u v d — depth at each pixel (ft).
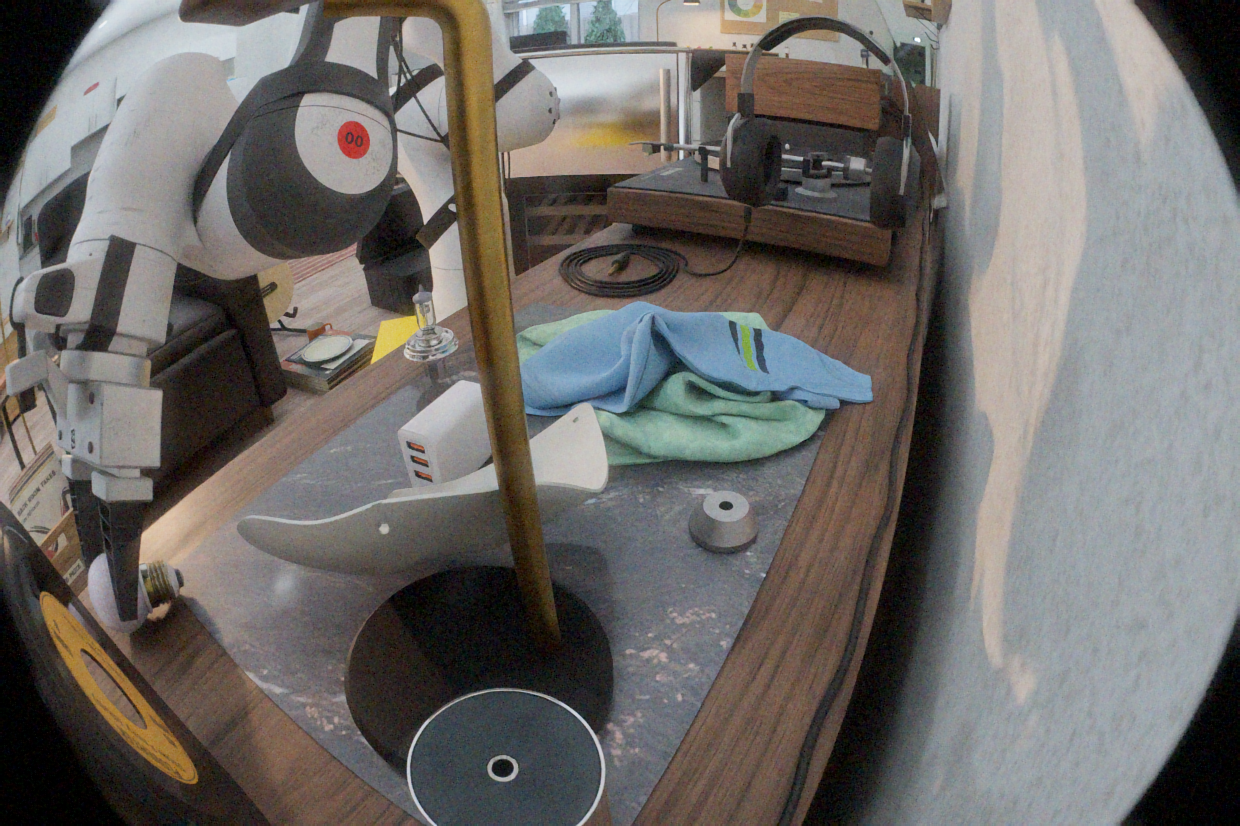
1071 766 0.265
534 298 1.963
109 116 9.670
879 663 1.845
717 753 0.686
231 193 0.754
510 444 0.576
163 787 0.289
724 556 0.992
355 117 0.802
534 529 0.644
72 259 0.603
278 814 0.542
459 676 0.736
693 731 0.719
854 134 3.189
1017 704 0.468
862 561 0.964
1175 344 0.299
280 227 0.784
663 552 1.006
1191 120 0.179
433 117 2.029
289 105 0.720
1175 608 0.212
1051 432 0.673
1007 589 0.688
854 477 1.155
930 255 6.654
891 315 1.819
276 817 0.536
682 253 2.314
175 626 0.798
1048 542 0.571
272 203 0.751
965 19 2.315
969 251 2.168
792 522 1.059
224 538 1.006
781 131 3.405
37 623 0.249
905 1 6.333
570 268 2.197
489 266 0.481
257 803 0.547
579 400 1.333
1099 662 0.313
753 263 2.214
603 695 0.724
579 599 0.869
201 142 0.808
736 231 2.257
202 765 0.489
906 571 2.033
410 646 0.775
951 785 0.544
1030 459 0.758
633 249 2.330
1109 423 0.451
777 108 3.336
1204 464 0.221
